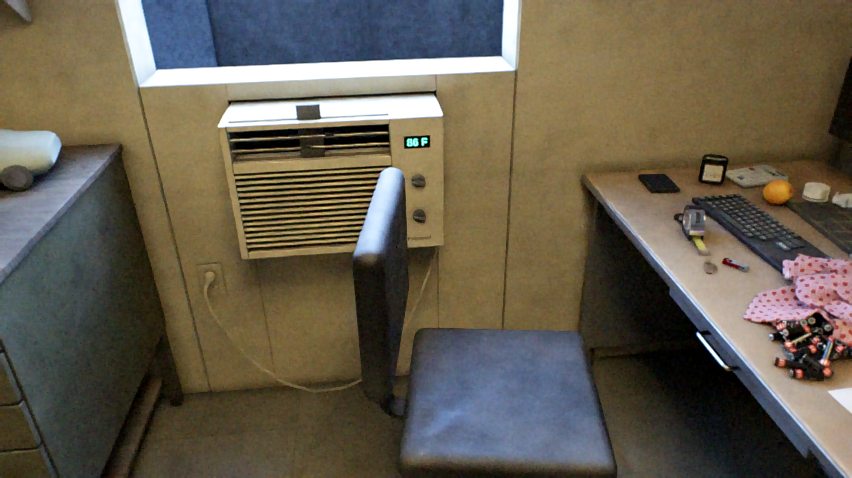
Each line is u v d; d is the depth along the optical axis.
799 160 1.936
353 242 1.687
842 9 1.722
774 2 1.691
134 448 1.739
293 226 1.625
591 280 1.988
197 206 1.779
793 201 1.651
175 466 1.825
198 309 1.941
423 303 2.028
